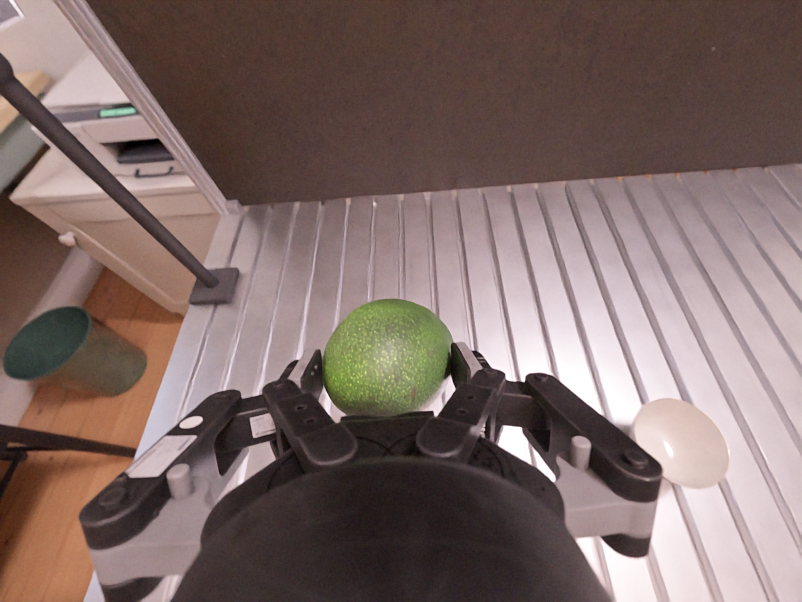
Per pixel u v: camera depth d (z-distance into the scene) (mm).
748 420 372
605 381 406
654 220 523
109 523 73
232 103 457
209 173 550
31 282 1270
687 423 343
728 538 322
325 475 50
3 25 254
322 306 490
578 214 542
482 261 509
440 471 50
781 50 417
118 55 399
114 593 76
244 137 498
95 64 791
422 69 427
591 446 94
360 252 536
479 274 497
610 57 420
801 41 410
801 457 351
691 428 341
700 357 411
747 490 340
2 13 249
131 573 77
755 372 406
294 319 483
